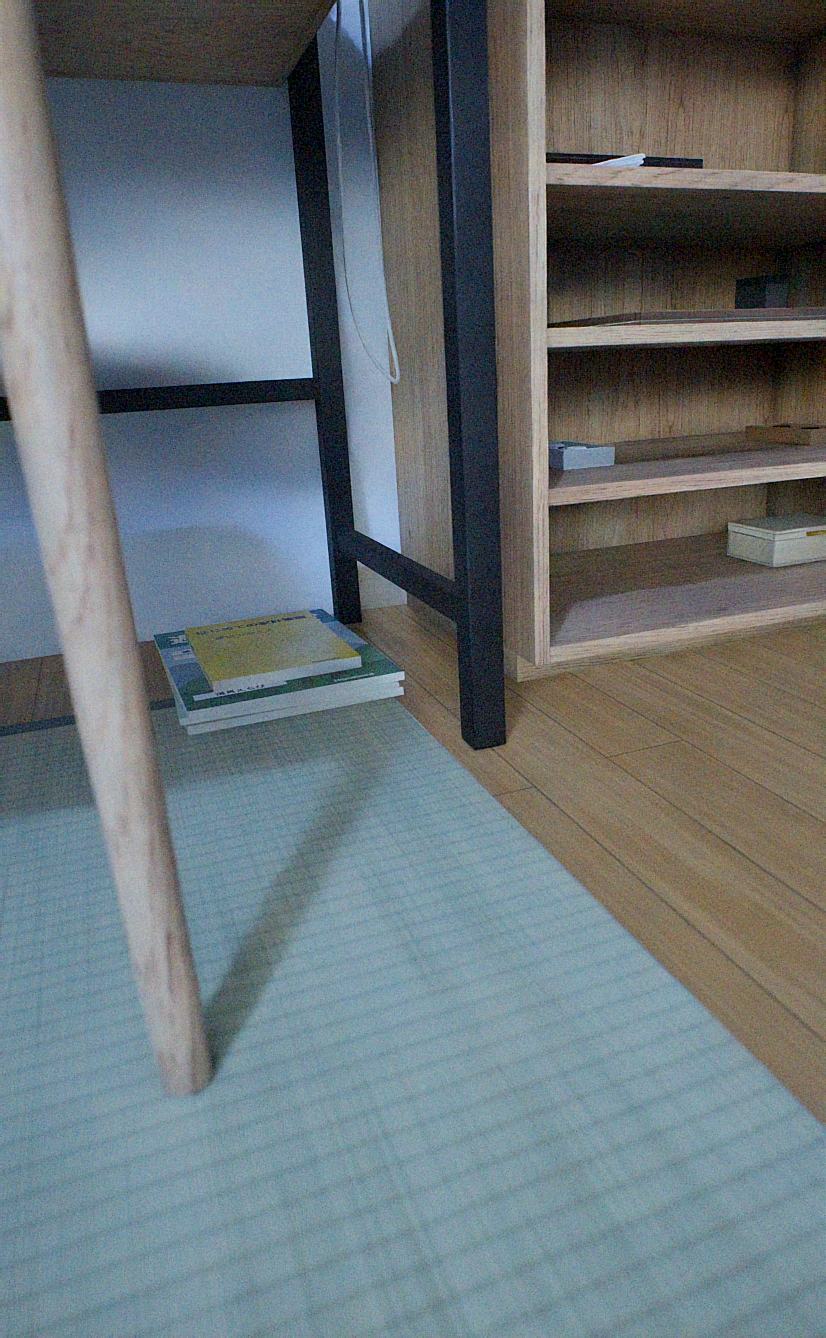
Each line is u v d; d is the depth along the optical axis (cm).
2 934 51.1
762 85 114.6
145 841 35.8
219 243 98.3
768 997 43.1
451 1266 30.8
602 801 63.3
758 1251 30.7
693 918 49.5
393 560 87.1
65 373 31.4
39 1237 32.5
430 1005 43.8
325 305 98.7
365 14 96.7
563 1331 28.5
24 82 29.0
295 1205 33.4
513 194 72.2
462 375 62.8
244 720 80.2
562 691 84.8
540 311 73.1
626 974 45.3
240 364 103.0
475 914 50.9
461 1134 36.2
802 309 87.9
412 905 52.1
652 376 121.4
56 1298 30.2
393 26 89.9
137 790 35.3
